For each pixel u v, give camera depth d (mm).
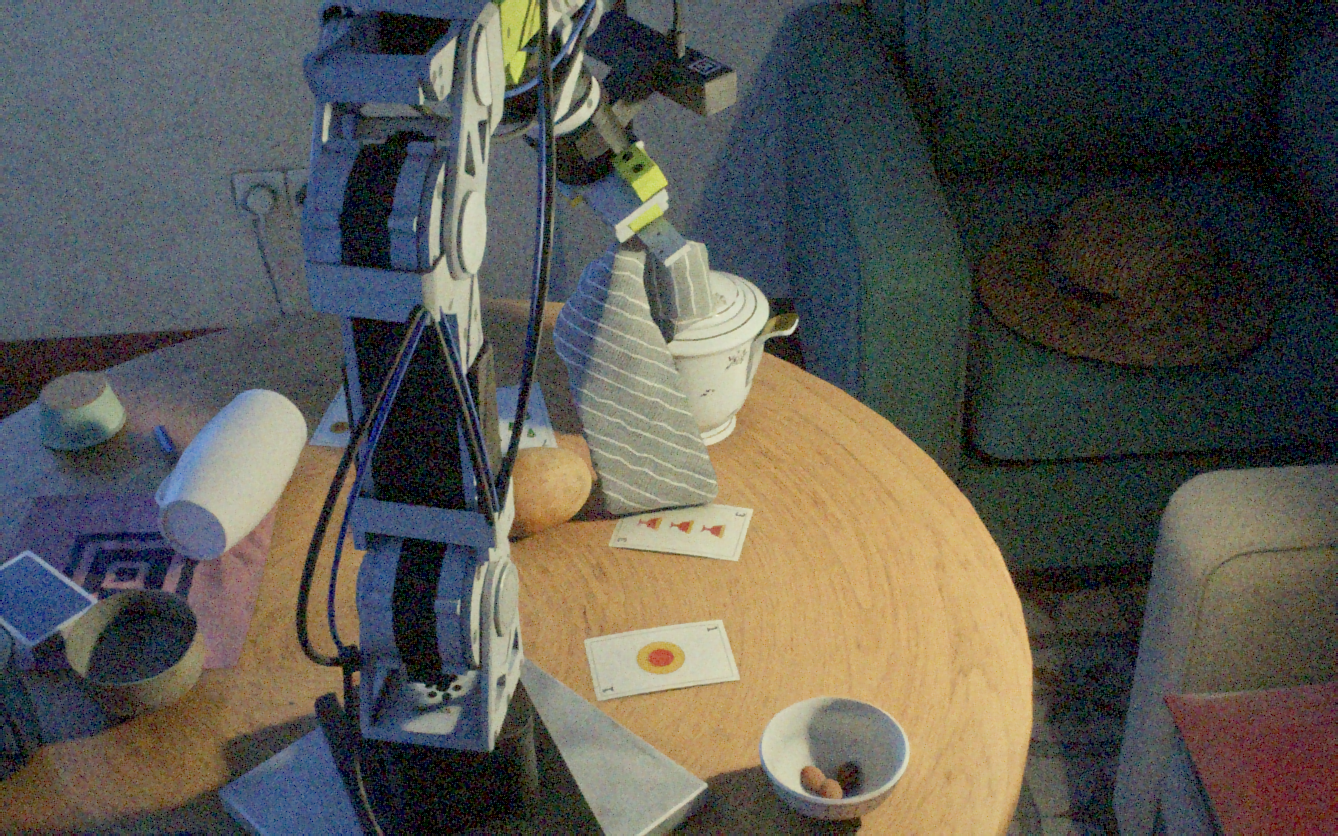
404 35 930
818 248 2166
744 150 2669
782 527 1286
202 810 1073
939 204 1998
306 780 1068
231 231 2714
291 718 1139
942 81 2314
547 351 1495
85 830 1060
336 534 1299
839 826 1046
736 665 1167
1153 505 2098
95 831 1060
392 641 957
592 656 1179
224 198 2680
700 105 1145
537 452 1275
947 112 2328
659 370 1278
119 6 2494
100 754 1115
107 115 2592
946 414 1992
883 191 2008
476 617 953
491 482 908
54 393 1407
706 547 1268
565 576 1250
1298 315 2065
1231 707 1434
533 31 962
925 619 1197
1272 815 1321
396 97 814
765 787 1075
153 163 2641
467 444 882
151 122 2602
